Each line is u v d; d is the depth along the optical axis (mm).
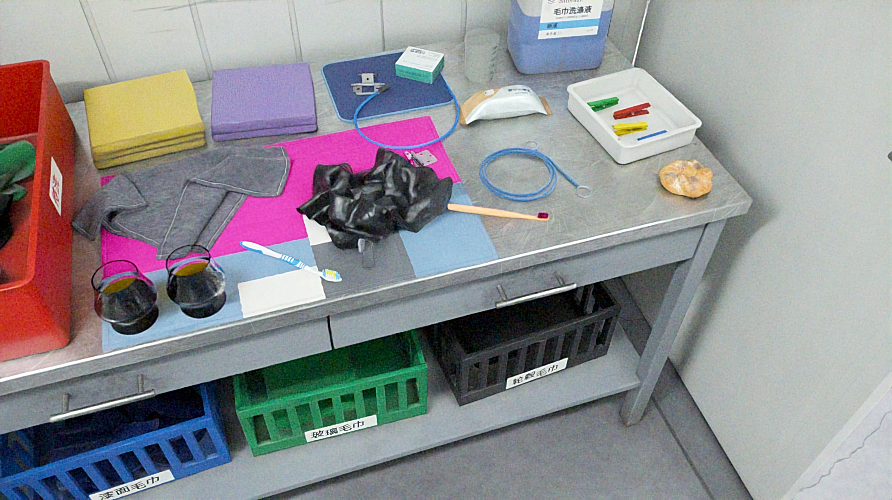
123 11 1376
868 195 1217
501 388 1695
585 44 1496
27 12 1322
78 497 1459
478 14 1631
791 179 1392
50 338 1016
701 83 1614
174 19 1418
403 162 1249
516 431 1869
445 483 1770
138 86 1393
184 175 1283
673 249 1355
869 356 1287
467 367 1565
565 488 1766
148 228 1194
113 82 1475
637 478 1787
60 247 1102
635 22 1791
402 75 1508
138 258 1159
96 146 1269
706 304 1777
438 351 1735
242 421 1472
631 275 2148
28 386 1028
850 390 1351
